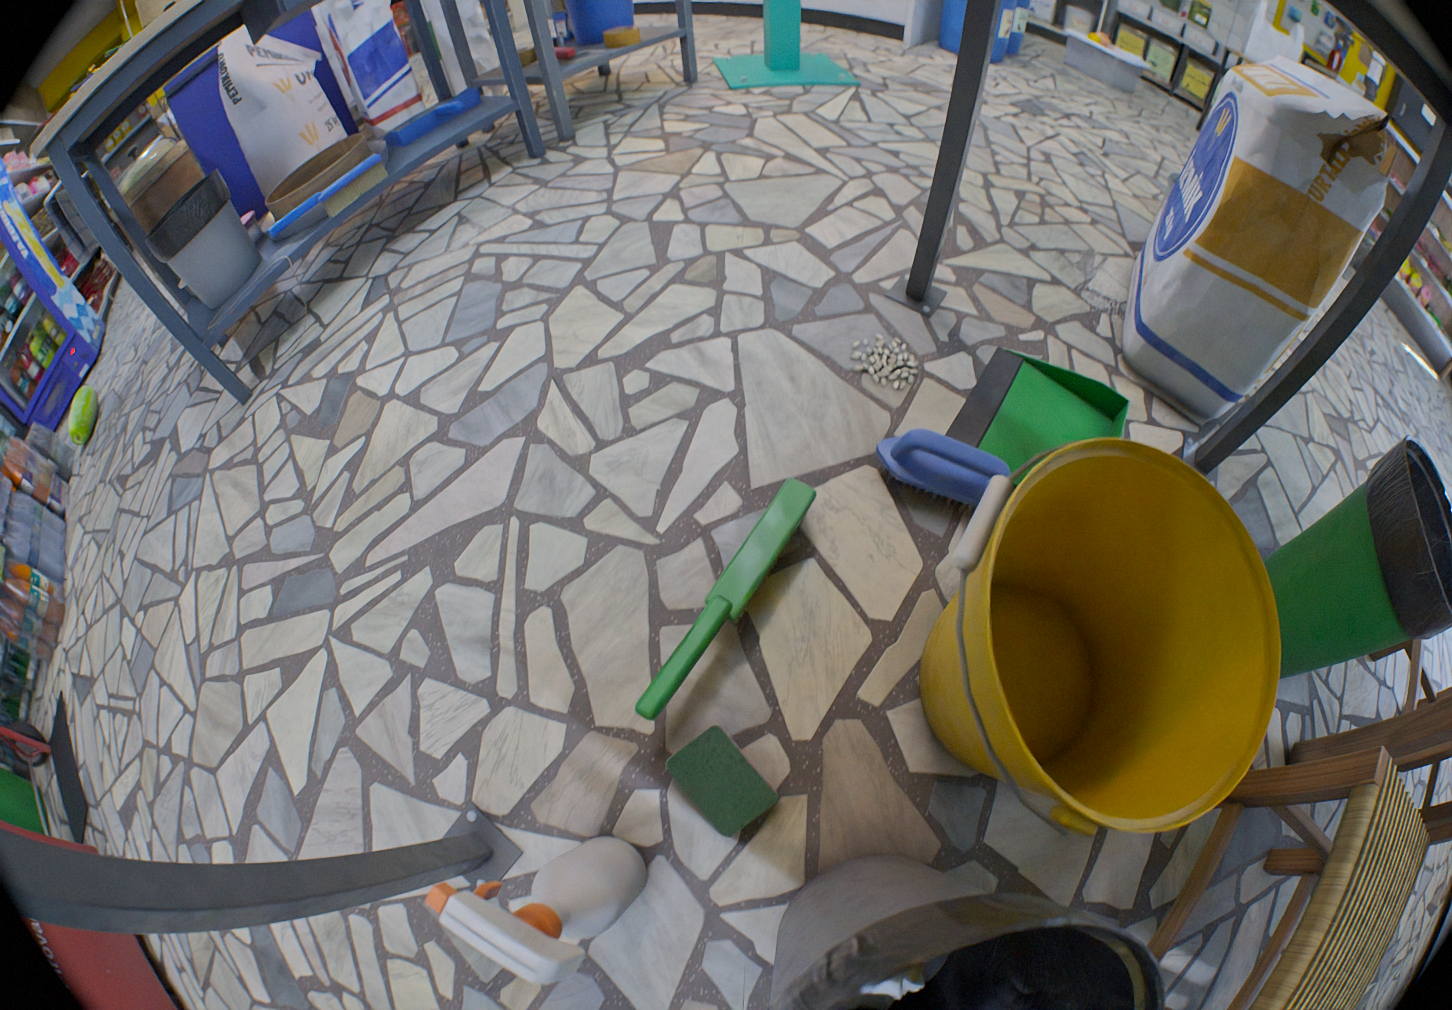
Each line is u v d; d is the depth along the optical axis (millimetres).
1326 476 565
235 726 453
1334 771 181
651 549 569
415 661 511
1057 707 458
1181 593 351
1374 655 380
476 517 596
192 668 488
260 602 544
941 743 454
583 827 431
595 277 795
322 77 1109
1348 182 196
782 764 458
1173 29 1469
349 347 775
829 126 1068
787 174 938
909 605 527
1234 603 289
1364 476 557
